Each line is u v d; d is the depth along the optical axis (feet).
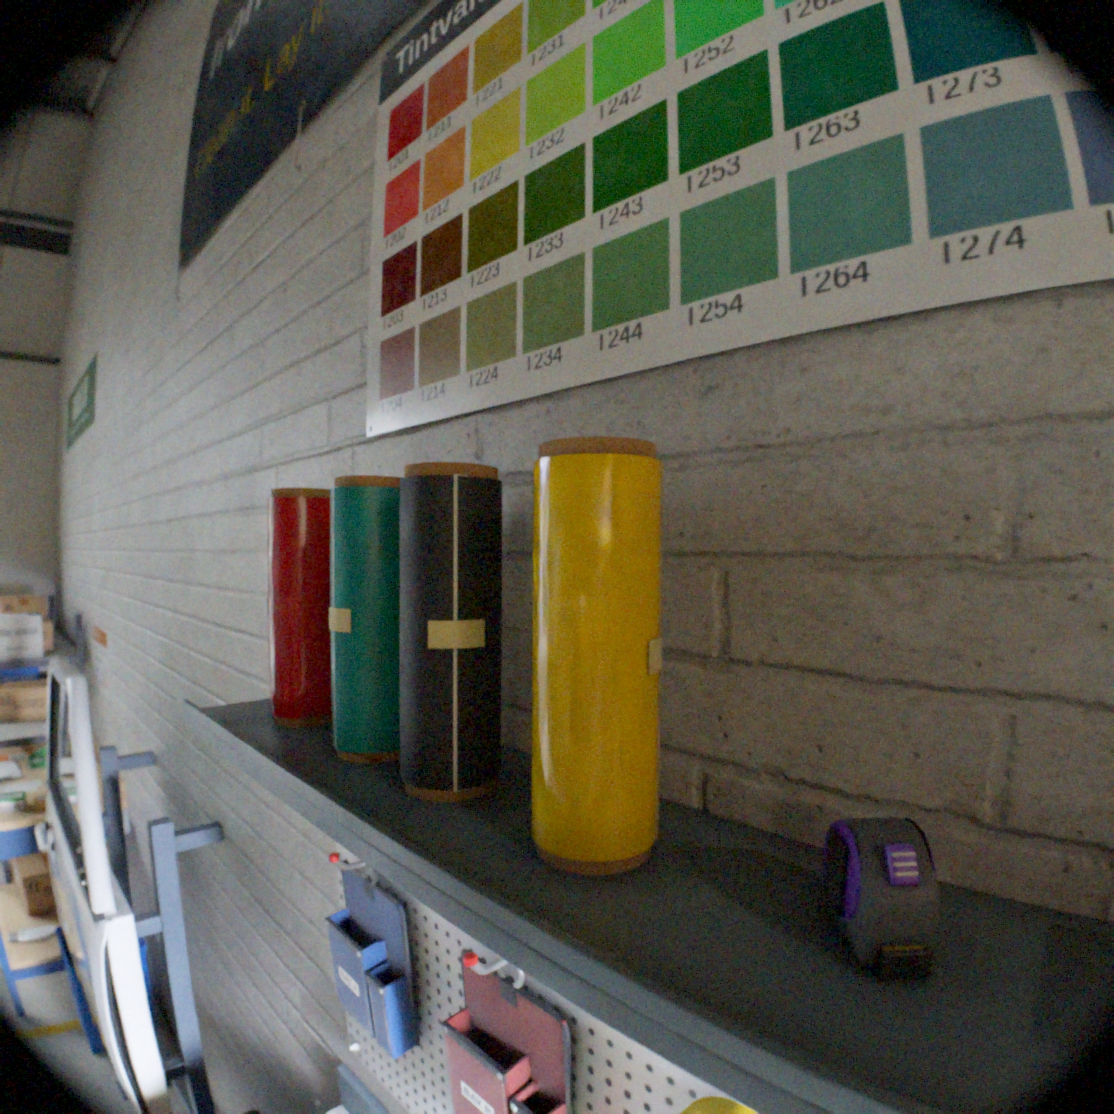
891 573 1.401
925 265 1.303
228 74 4.656
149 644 6.474
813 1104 0.735
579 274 2.020
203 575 4.957
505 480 2.324
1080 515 1.137
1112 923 1.050
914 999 0.926
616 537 1.349
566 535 1.363
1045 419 1.174
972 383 1.269
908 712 1.377
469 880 1.260
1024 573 1.211
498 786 1.915
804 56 1.458
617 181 1.900
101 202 10.165
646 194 1.825
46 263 13.616
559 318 2.087
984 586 1.266
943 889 1.265
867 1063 0.798
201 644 5.044
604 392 1.983
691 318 1.731
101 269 9.472
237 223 4.450
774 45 1.512
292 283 3.677
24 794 7.483
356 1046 3.214
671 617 1.822
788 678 1.578
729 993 0.976
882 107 1.337
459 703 1.772
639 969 1.046
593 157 1.966
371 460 3.007
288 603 2.484
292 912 3.890
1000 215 1.187
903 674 1.385
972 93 1.194
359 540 2.069
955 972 0.983
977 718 1.275
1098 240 1.062
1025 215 1.153
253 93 4.197
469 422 2.469
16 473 13.530
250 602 4.189
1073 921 1.085
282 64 3.850
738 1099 0.811
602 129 1.936
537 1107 2.065
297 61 3.665
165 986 7.241
